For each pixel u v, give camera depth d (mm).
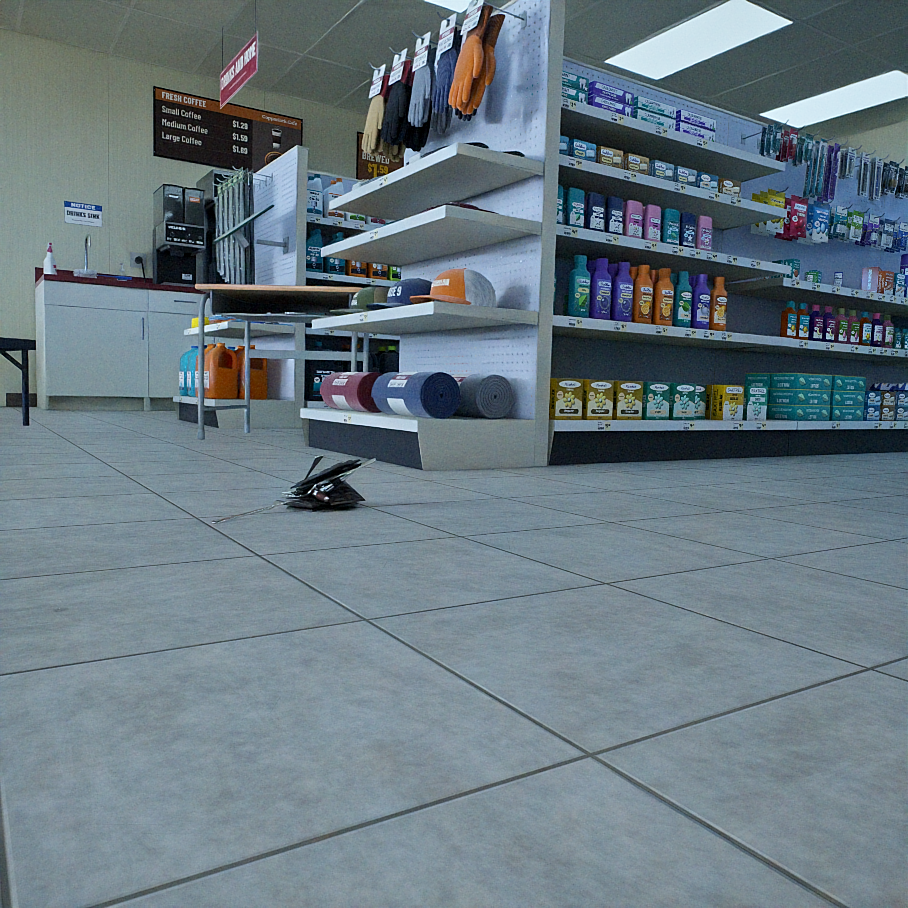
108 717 520
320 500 1426
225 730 506
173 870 360
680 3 4857
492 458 2232
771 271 2966
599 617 784
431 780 449
